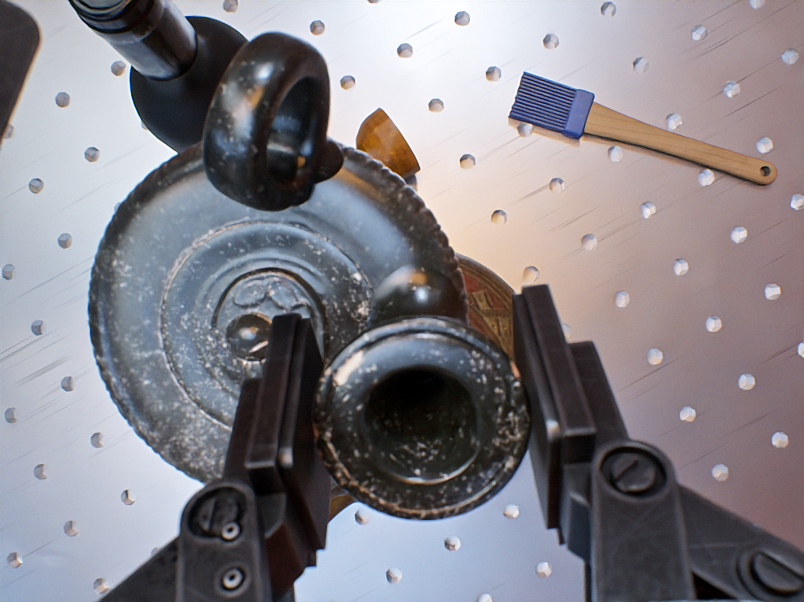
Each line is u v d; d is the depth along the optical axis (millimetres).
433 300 159
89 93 532
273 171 147
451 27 524
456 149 522
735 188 514
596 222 517
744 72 516
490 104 522
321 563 516
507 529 512
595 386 119
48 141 532
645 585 85
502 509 512
